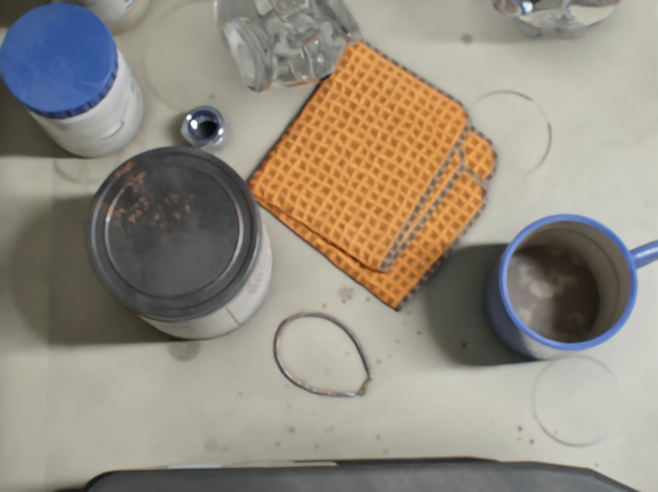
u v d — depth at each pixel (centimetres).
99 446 74.2
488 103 78.7
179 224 64.2
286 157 76.7
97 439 74.3
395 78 78.1
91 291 76.2
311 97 78.0
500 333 73.3
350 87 77.6
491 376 75.2
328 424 74.6
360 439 74.4
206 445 74.3
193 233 64.1
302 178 76.4
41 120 69.8
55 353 75.4
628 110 78.6
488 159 77.6
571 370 75.3
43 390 74.9
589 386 75.1
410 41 79.5
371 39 79.5
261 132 78.3
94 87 67.2
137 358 75.3
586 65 79.2
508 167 77.8
